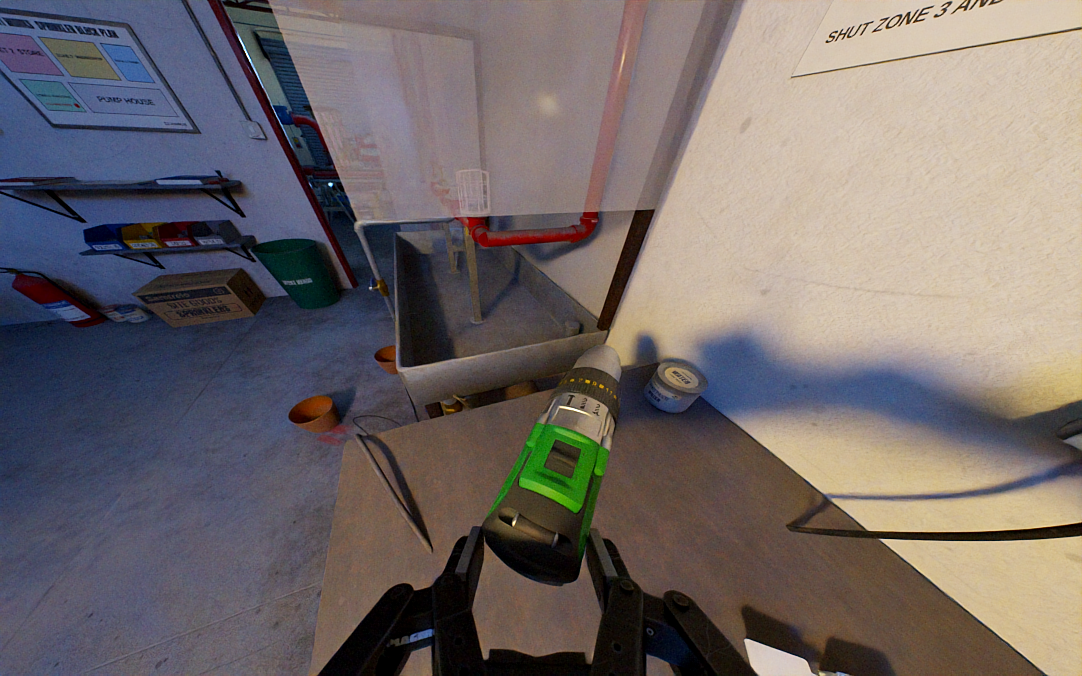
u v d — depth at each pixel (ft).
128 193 5.465
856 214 0.868
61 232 5.537
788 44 0.918
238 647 2.381
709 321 1.425
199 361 5.422
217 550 2.938
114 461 3.709
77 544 2.946
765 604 0.833
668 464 1.201
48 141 4.731
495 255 4.781
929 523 0.881
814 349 1.048
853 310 0.926
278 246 6.788
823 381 1.046
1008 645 0.795
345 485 1.088
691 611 0.308
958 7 0.642
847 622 0.806
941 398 0.801
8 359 5.312
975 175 0.674
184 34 4.445
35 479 3.487
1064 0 0.544
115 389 4.761
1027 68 0.592
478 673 0.235
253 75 4.998
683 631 0.287
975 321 0.721
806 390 1.104
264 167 5.850
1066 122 0.570
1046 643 0.737
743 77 1.051
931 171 0.728
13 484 3.430
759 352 1.235
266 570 2.813
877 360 0.902
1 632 2.413
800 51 0.897
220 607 2.581
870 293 0.881
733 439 1.317
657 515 1.030
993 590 0.797
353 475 1.122
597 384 0.661
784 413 1.199
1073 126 0.565
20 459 3.694
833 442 1.063
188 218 6.020
